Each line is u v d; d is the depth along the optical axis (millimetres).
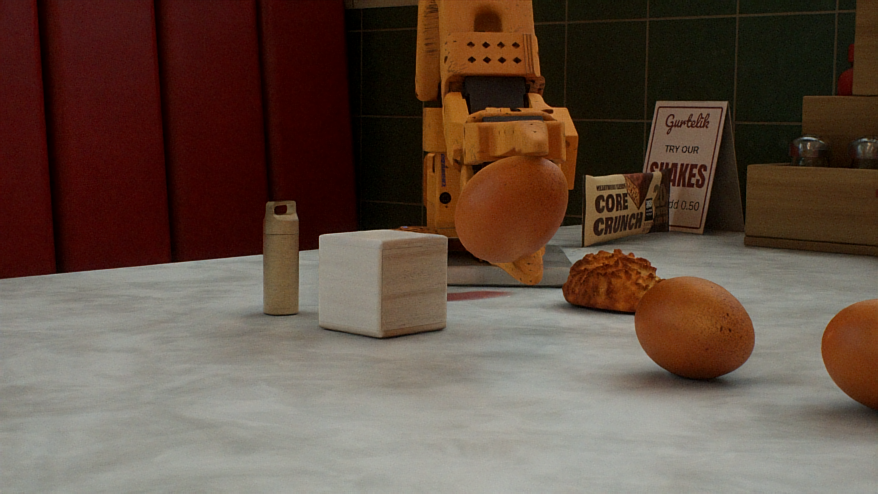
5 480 431
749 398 565
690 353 587
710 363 587
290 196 1678
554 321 764
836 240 1145
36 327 725
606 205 1186
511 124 616
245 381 589
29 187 1415
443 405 546
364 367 624
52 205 1453
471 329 734
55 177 1450
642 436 498
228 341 688
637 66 1496
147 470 444
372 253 696
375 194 1774
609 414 533
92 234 1470
